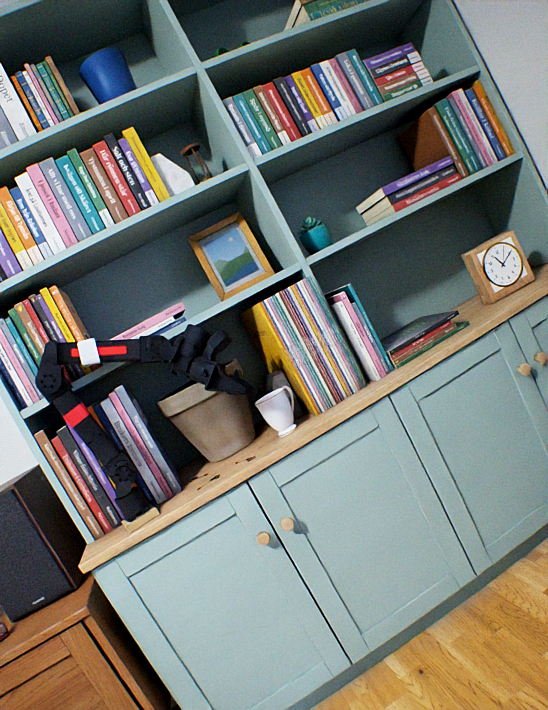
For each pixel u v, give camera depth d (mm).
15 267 1252
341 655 1298
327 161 1718
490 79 1532
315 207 1709
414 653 1338
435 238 1806
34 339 1265
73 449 1272
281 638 1270
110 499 1295
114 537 1223
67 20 1353
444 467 1359
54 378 1157
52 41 1403
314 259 1409
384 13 1533
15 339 1255
